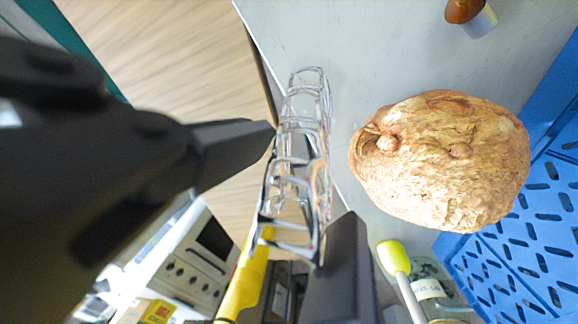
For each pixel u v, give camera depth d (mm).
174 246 922
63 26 882
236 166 56
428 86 156
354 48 149
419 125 100
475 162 84
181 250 931
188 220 1178
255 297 376
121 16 264
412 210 110
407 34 138
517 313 163
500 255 177
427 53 142
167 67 298
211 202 511
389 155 112
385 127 121
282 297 2154
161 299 824
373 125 137
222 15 242
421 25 133
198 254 959
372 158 124
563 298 132
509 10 121
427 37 137
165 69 300
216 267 1022
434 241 277
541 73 137
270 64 167
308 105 184
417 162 98
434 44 138
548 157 137
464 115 90
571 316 127
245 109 319
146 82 321
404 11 130
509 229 168
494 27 127
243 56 267
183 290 876
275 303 2014
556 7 117
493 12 114
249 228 560
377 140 127
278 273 2468
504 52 134
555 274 136
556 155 135
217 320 330
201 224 1093
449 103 100
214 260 1075
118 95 1000
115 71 319
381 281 2269
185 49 276
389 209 133
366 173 136
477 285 204
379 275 2185
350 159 156
